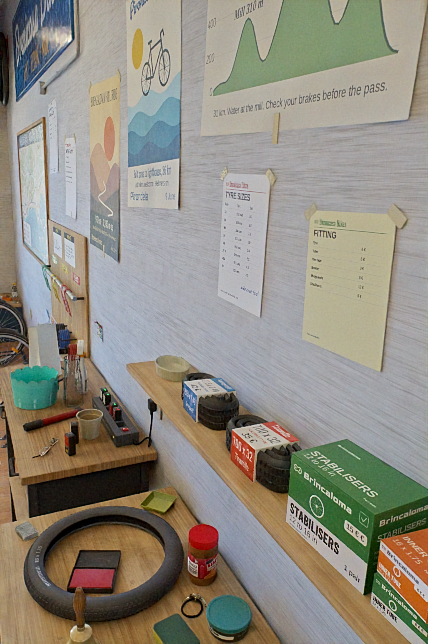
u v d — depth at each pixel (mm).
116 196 2078
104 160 2201
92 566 1332
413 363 753
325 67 875
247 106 1114
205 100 1288
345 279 869
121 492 1824
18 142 4945
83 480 1750
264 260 1098
